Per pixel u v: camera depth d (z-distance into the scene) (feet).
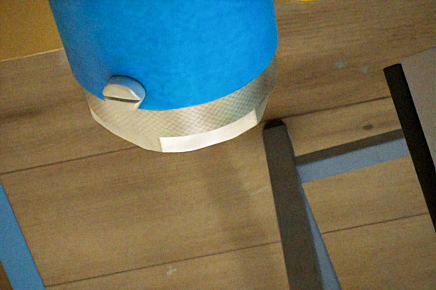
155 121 0.712
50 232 4.694
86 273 4.804
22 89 4.364
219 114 0.714
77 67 0.708
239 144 4.525
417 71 0.379
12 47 1.612
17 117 4.423
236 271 4.832
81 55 0.690
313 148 4.548
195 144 0.738
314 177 4.110
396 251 4.815
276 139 4.312
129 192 4.615
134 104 0.683
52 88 4.367
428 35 4.323
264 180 4.613
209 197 4.643
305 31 4.293
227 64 0.685
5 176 4.553
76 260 4.769
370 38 4.319
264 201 4.663
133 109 0.687
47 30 1.601
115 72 0.682
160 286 4.855
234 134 0.742
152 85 0.683
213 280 4.851
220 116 0.716
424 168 0.348
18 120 4.430
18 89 4.364
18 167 4.535
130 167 4.556
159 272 4.818
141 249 4.756
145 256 4.774
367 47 4.337
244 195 4.645
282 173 4.058
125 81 0.679
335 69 4.378
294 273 3.469
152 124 0.715
